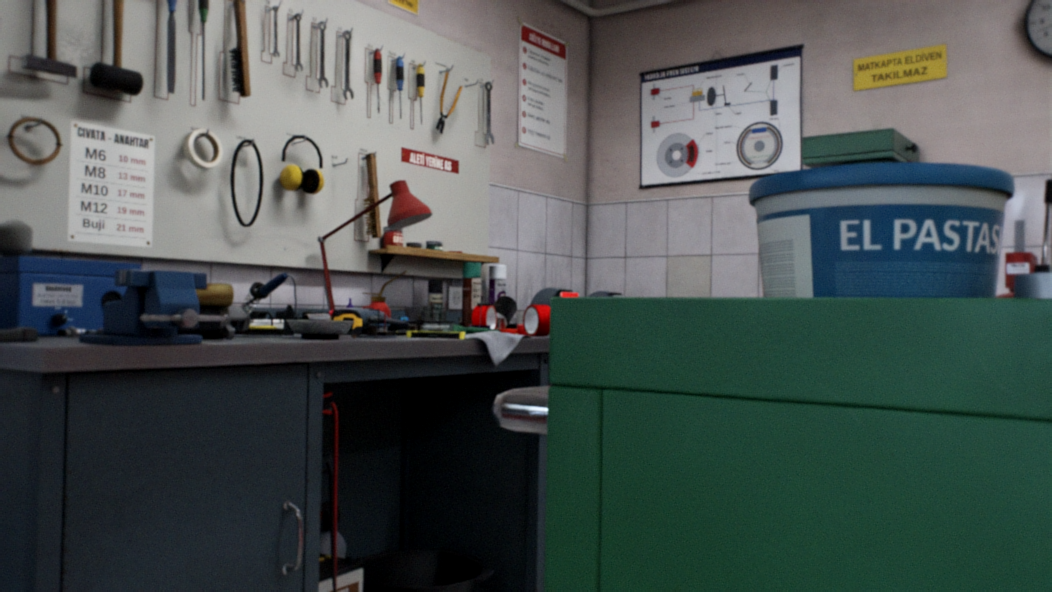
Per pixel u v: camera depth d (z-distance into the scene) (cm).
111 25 214.1
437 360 216.6
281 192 255.5
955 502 30.3
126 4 217.2
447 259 308.0
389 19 291.0
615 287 387.7
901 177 38.6
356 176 279.3
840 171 39.6
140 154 220.2
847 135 292.9
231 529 168.2
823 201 40.4
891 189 39.0
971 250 39.5
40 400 139.6
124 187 216.8
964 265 39.4
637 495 37.4
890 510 31.5
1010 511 29.3
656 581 36.7
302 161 261.7
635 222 382.8
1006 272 271.1
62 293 183.4
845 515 32.4
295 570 177.0
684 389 36.2
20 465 146.0
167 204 226.2
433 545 275.3
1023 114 297.9
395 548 280.2
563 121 381.1
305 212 262.7
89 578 145.9
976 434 29.9
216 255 238.0
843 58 333.1
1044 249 275.9
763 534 34.1
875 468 31.8
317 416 185.2
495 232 342.9
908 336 31.3
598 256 393.1
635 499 37.4
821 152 297.7
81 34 208.2
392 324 234.4
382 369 201.3
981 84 305.6
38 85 200.2
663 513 36.6
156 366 151.2
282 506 177.9
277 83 254.3
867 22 328.4
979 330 30.0
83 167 208.5
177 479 158.9
